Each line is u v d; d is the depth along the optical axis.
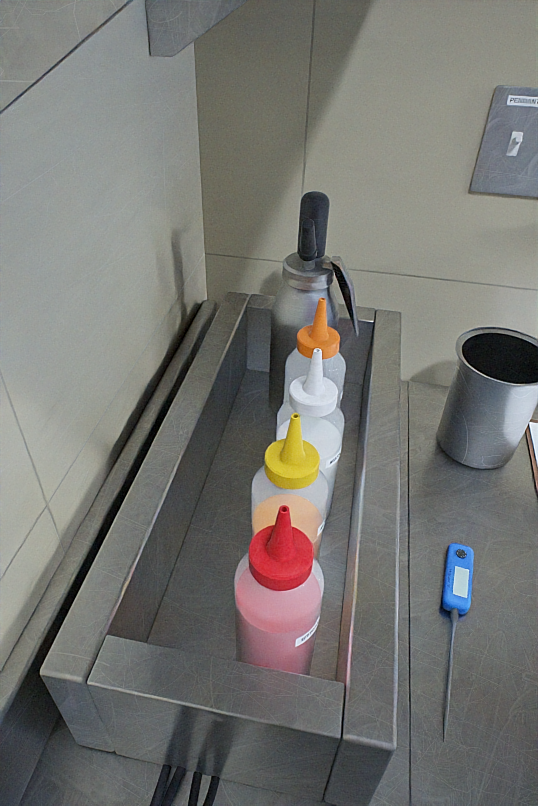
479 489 0.685
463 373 0.655
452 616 0.546
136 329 0.585
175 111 0.609
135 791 0.438
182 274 0.713
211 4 0.488
